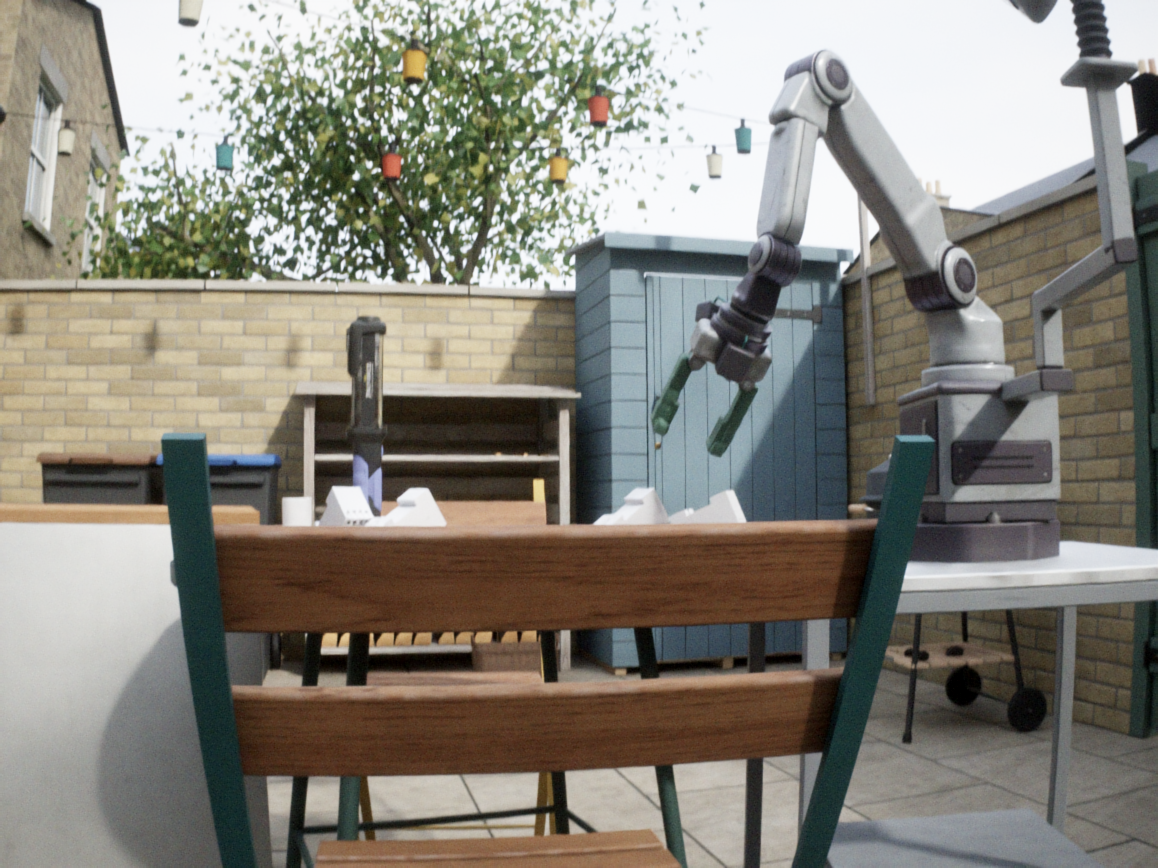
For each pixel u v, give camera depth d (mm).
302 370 4996
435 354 5154
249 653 1579
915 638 3208
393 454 5043
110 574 1515
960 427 1189
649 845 1004
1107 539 3134
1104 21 834
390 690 590
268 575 543
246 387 4927
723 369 1122
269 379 4956
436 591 561
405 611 563
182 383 4853
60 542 1491
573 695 604
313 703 580
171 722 1531
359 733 593
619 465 4630
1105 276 881
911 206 1212
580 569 569
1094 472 3207
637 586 579
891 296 4547
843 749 640
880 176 1186
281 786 2730
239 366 4926
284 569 543
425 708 592
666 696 614
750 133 4250
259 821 1566
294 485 4955
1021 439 1183
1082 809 2299
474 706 596
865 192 1209
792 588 596
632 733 622
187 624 534
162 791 1518
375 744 597
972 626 3888
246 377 4929
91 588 1503
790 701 632
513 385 5064
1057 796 1478
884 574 588
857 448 4856
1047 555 1189
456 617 570
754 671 1521
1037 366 1085
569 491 5273
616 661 4577
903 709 3662
